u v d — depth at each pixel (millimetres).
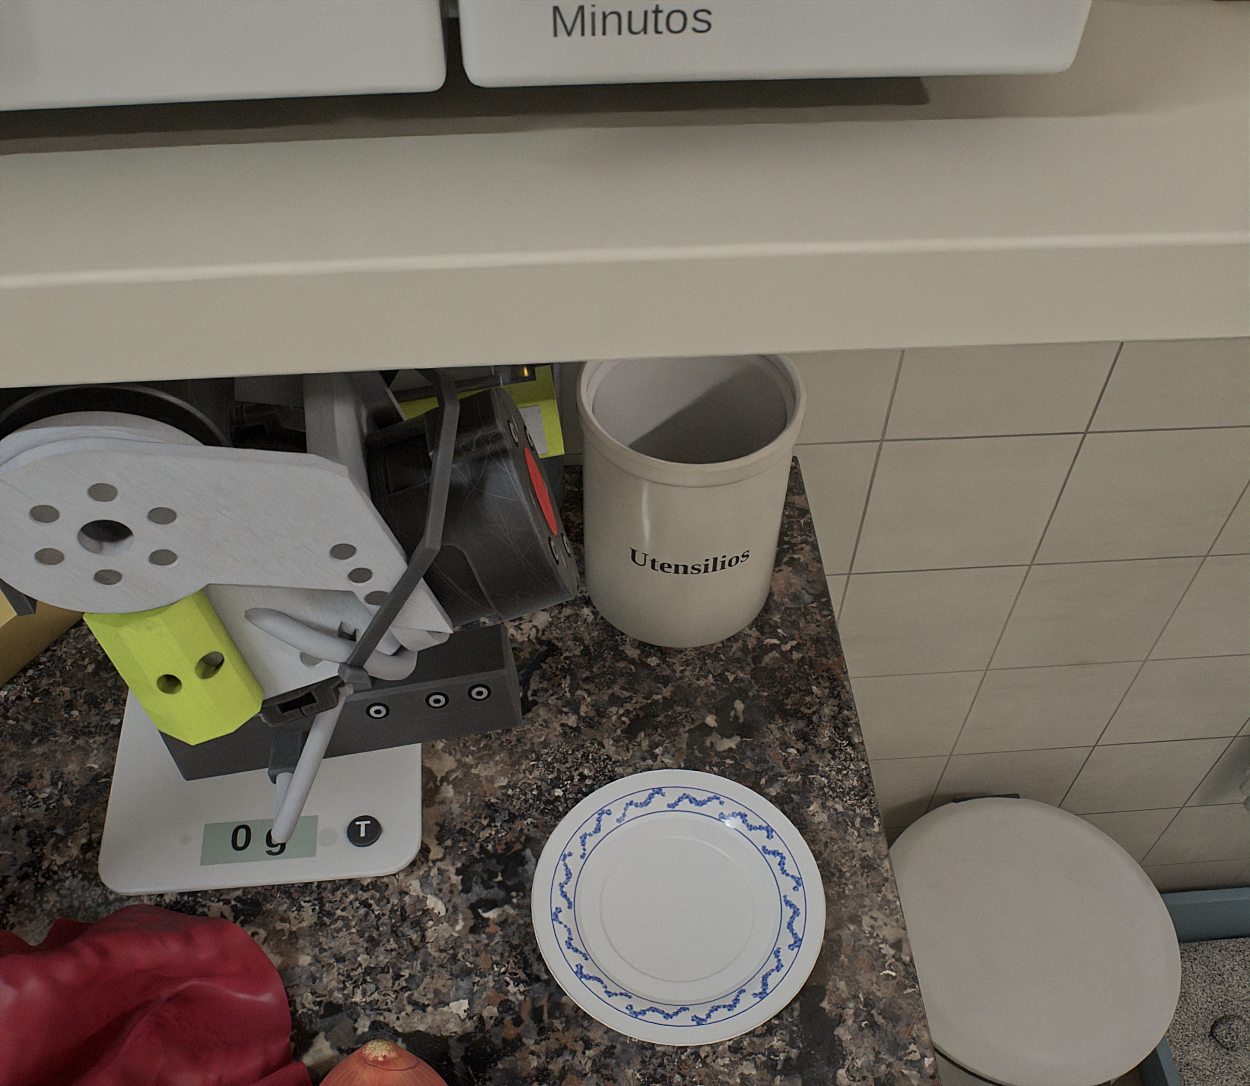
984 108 238
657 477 623
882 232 210
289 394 332
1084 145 229
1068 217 213
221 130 232
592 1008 580
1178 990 1087
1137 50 255
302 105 238
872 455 868
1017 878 1129
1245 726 1203
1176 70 249
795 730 701
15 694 715
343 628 326
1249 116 237
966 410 840
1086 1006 1056
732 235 209
